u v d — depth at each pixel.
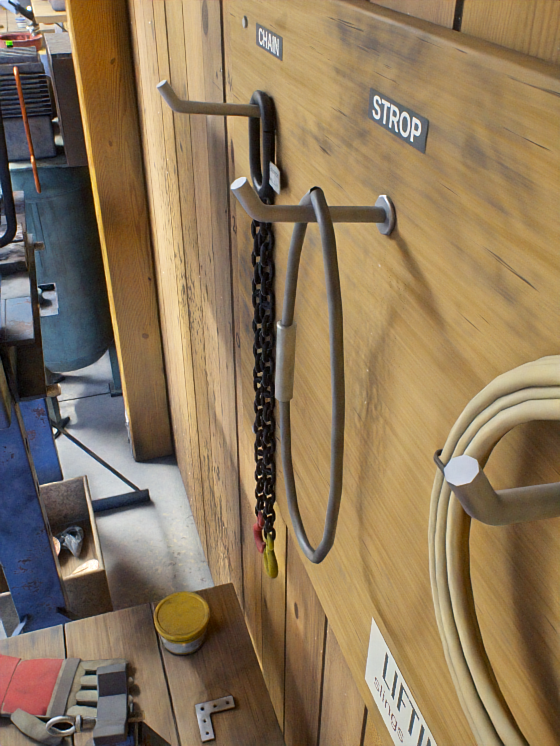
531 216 0.345
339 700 0.938
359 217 0.485
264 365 0.921
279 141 0.702
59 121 2.196
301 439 0.811
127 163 1.945
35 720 1.089
